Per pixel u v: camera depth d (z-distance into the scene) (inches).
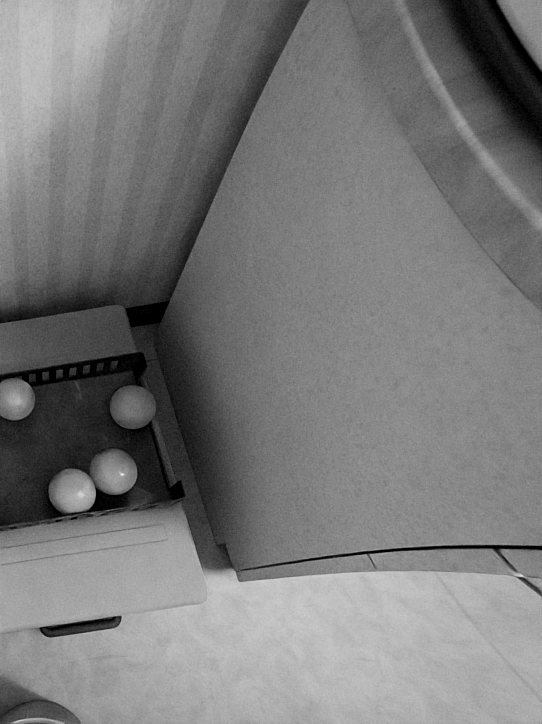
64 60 22.96
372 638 35.48
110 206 31.71
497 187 14.80
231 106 26.56
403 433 18.55
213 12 22.52
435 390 17.14
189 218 33.89
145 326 46.00
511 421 15.53
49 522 30.14
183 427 40.94
